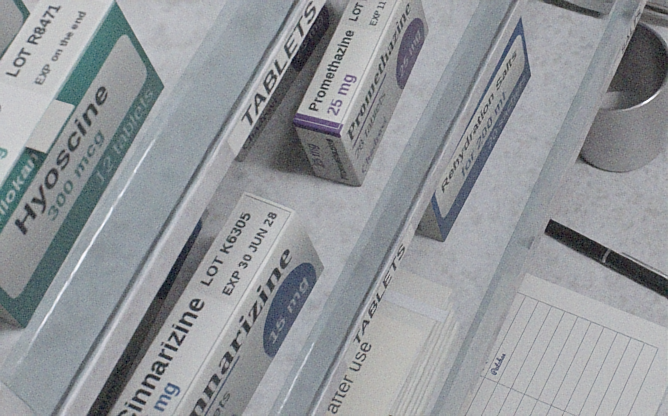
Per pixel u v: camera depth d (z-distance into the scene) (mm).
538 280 926
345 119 536
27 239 361
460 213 762
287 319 533
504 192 766
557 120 787
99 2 372
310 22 425
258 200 515
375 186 568
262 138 585
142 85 395
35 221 363
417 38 593
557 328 907
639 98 997
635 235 945
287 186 572
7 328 372
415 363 671
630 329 902
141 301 378
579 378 888
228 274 500
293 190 571
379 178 570
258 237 507
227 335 491
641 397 878
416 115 584
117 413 477
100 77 374
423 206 569
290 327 538
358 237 557
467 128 731
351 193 568
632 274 922
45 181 362
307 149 554
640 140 936
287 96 595
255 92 405
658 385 881
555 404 881
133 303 375
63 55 364
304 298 542
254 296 501
